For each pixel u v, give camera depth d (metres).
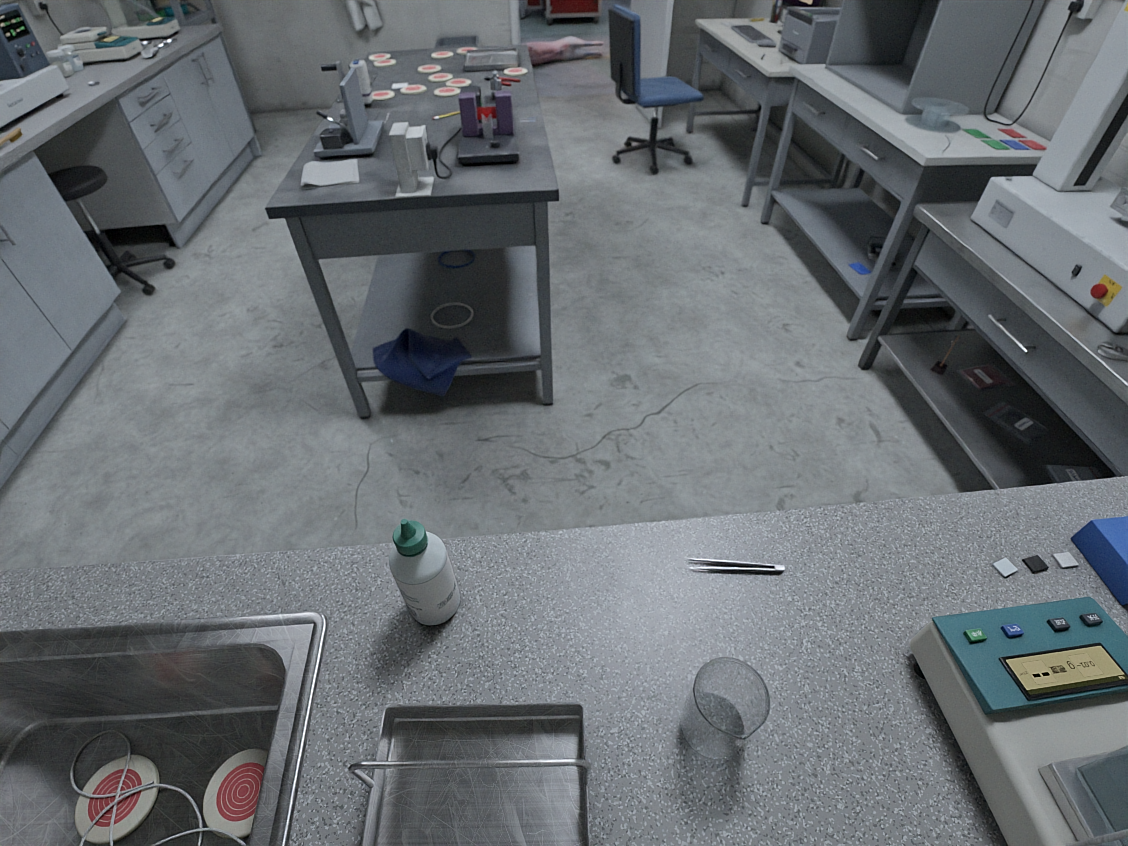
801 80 2.530
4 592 0.687
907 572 0.694
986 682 0.515
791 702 0.589
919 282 2.355
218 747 0.714
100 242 2.641
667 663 0.622
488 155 1.605
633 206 3.330
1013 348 1.520
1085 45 1.764
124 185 2.801
